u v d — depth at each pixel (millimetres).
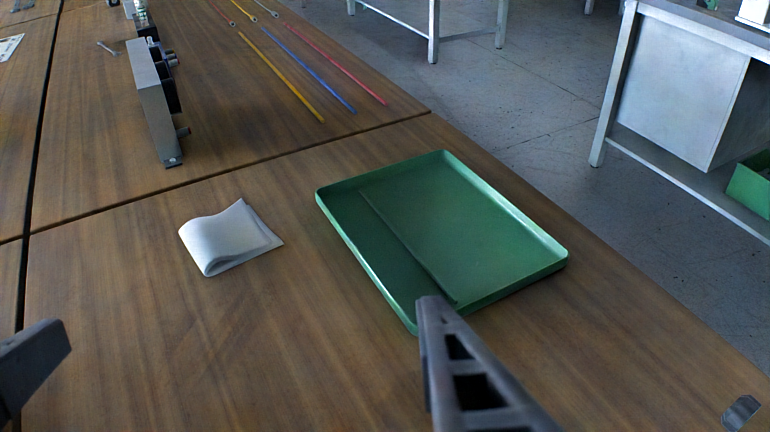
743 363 500
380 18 4134
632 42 1896
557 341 541
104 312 593
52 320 98
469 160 834
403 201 744
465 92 2951
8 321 580
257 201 762
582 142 2474
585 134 2536
